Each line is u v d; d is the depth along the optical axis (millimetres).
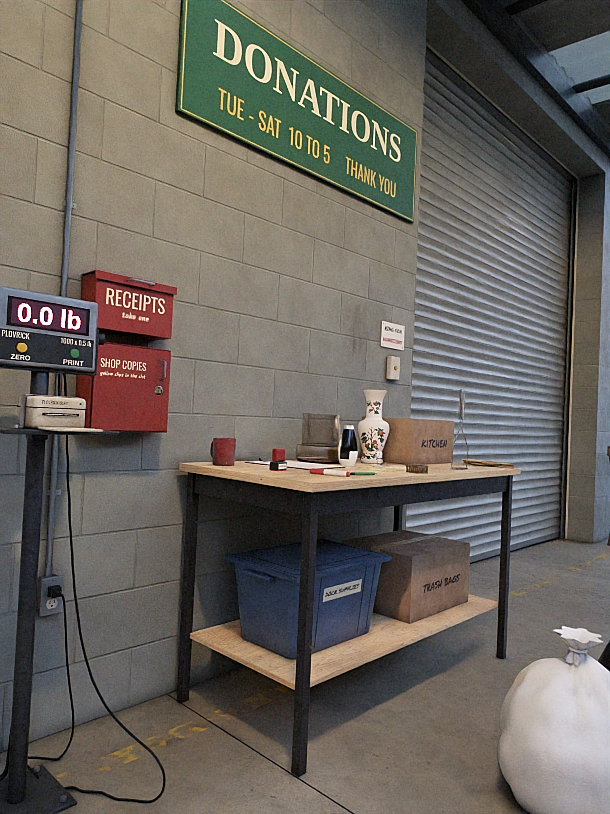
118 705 2003
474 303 4347
